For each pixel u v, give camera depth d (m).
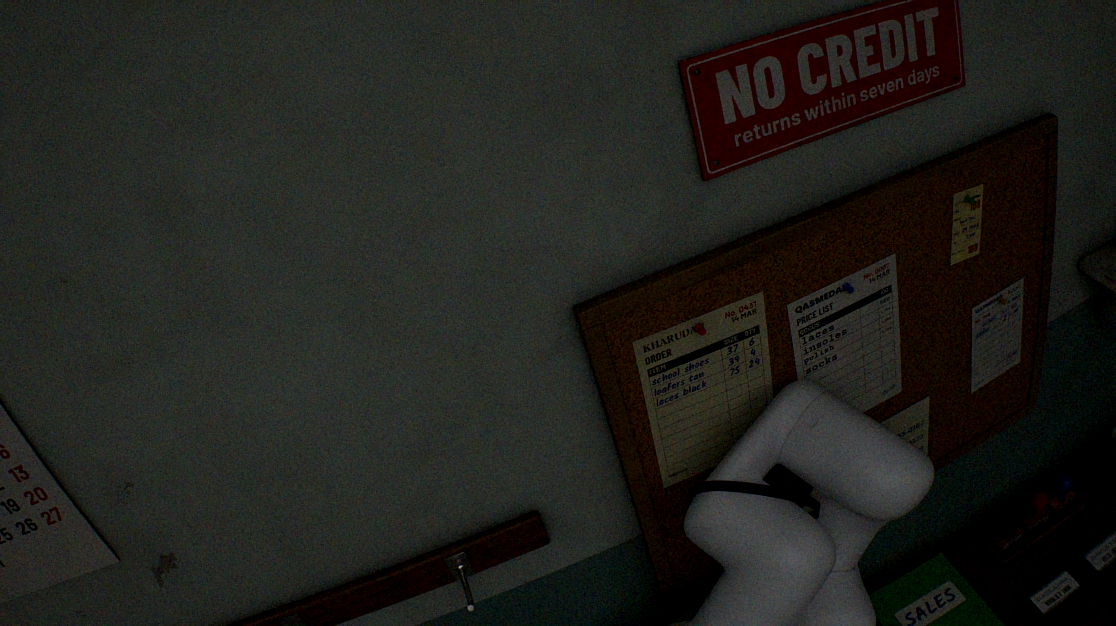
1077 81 0.859
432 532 0.865
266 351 0.708
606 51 0.676
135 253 0.628
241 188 0.635
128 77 0.561
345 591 0.850
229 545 0.794
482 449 0.832
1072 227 0.974
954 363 0.985
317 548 0.829
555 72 0.672
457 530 0.874
